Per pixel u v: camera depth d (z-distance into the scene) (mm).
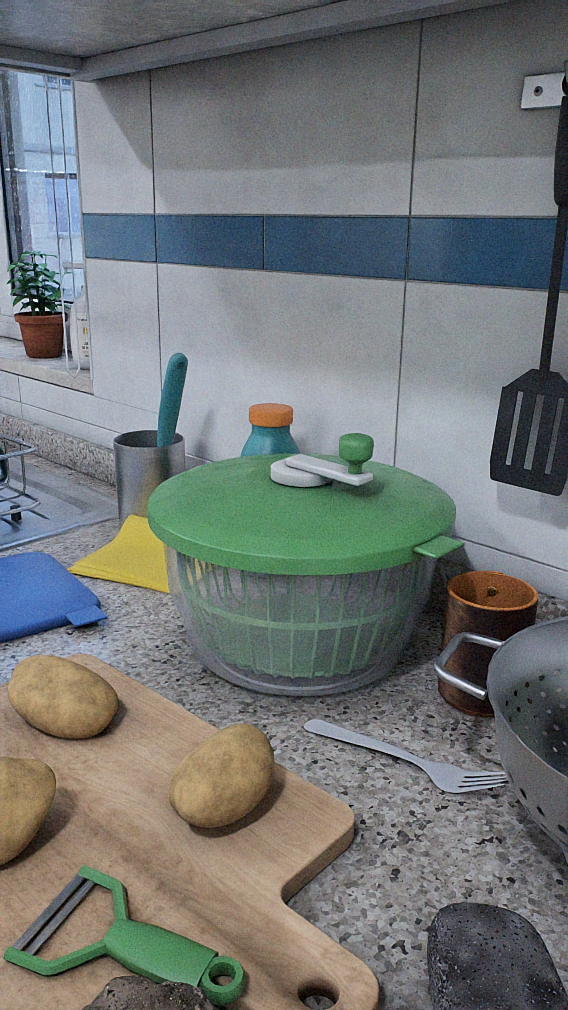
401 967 438
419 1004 417
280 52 840
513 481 722
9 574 887
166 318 1071
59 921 438
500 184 707
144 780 555
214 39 835
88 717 587
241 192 924
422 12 682
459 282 757
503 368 746
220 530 625
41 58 957
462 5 658
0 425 1437
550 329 676
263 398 977
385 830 536
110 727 612
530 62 665
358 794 570
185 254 1016
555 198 643
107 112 1057
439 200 752
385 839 528
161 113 987
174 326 1064
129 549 965
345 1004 398
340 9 722
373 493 690
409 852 518
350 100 794
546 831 453
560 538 745
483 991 382
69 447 1288
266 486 695
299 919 446
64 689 594
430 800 565
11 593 842
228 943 431
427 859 512
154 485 995
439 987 393
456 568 822
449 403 795
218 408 1040
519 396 741
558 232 652
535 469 705
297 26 759
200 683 704
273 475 704
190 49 861
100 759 576
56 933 435
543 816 445
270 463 767
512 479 722
